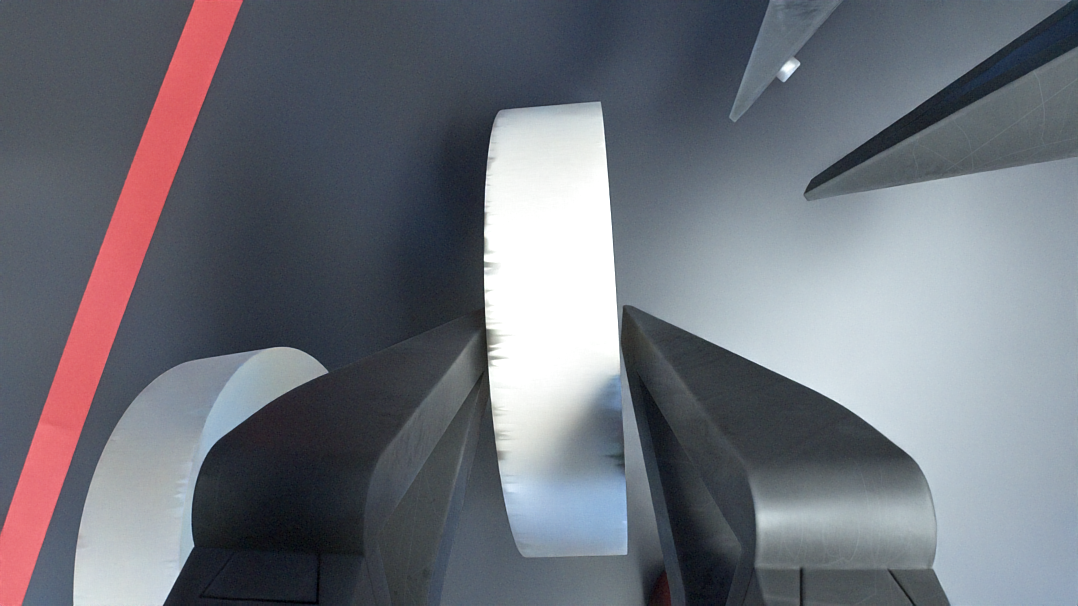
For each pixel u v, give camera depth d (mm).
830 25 223
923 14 220
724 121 227
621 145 230
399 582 102
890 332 223
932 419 222
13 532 252
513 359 121
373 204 238
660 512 115
